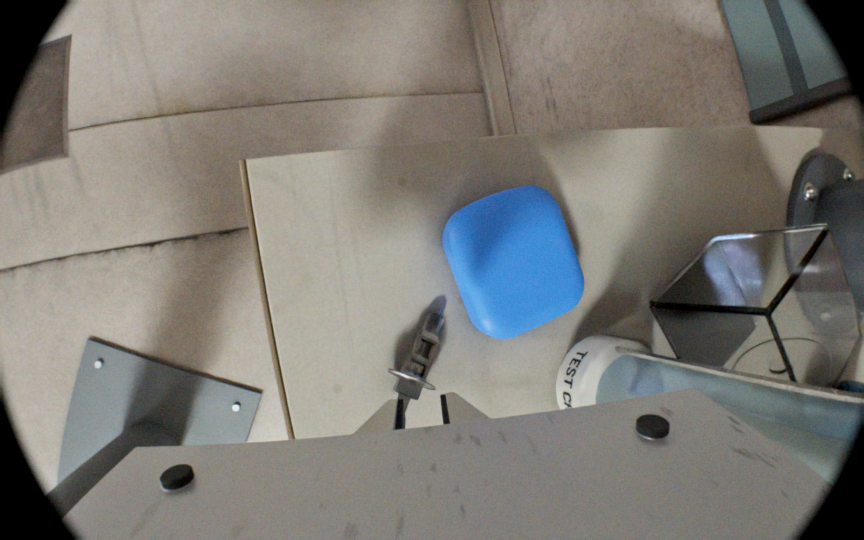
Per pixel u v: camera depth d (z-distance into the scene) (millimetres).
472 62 1194
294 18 1053
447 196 204
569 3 786
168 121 957
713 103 537
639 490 56
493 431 77
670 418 73
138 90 936
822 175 287
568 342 220
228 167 996
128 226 923
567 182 224
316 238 186
